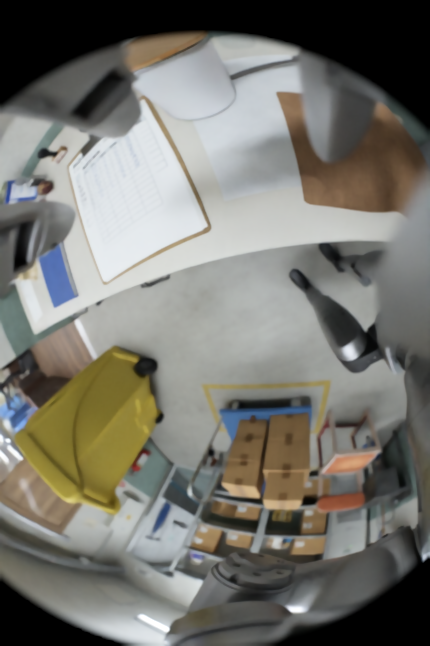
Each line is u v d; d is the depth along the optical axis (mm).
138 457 2143
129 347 1611
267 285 942
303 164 111
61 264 300
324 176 109
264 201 158
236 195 164
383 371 855
